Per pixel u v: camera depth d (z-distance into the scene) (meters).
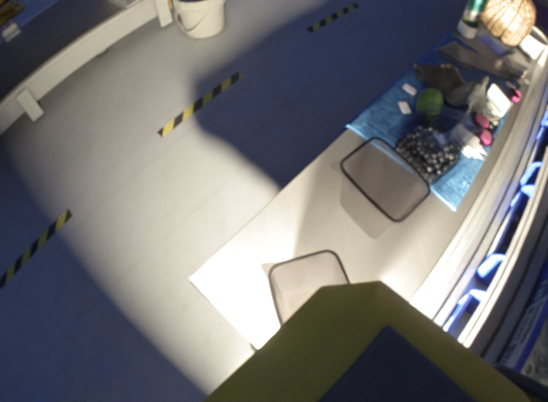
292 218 0.581
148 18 1.783
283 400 0.058
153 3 1.725
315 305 0.072
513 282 0.224
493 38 0.828
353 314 0.065
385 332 0.062
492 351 0.202
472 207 0.604
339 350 0.062
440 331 0.068
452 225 0.568
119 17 1.624
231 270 0.546
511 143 0.686
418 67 0.700
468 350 0.066
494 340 0.206
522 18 0.636
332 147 0.640
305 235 0.568
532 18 0.627
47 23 1.667
